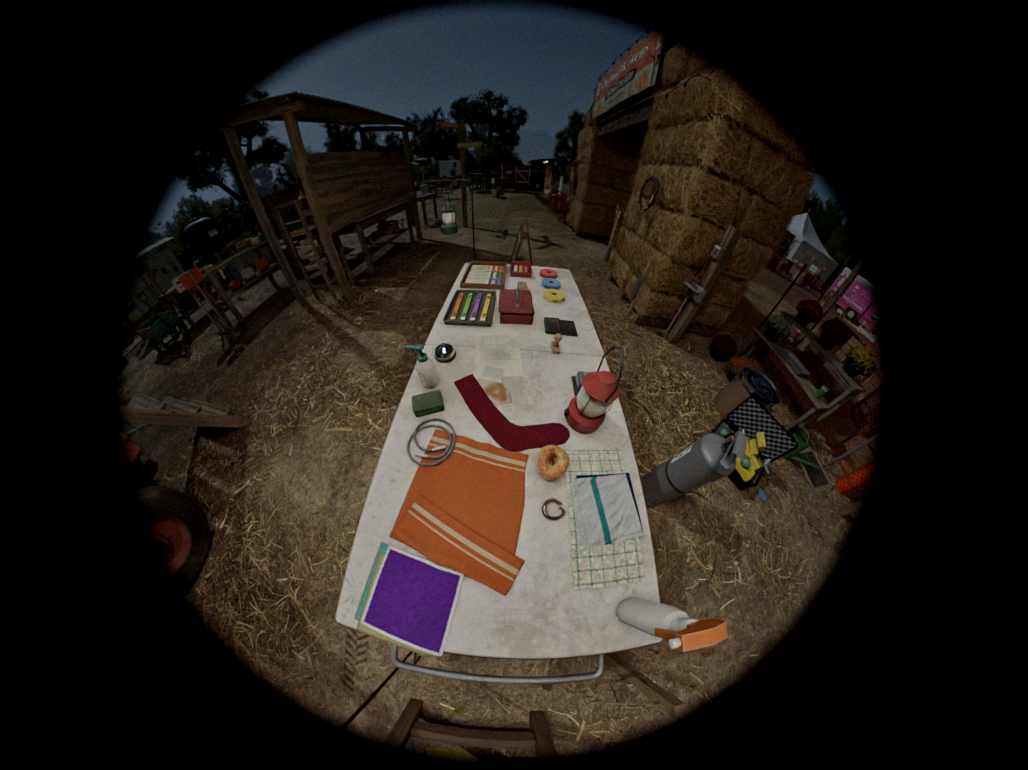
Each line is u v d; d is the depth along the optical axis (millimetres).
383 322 2229
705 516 1038
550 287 1212
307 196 1516
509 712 484
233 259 2006
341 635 641
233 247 3906
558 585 390
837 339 1009
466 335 927
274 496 1036
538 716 450
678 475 855
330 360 1846
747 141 793
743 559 822
